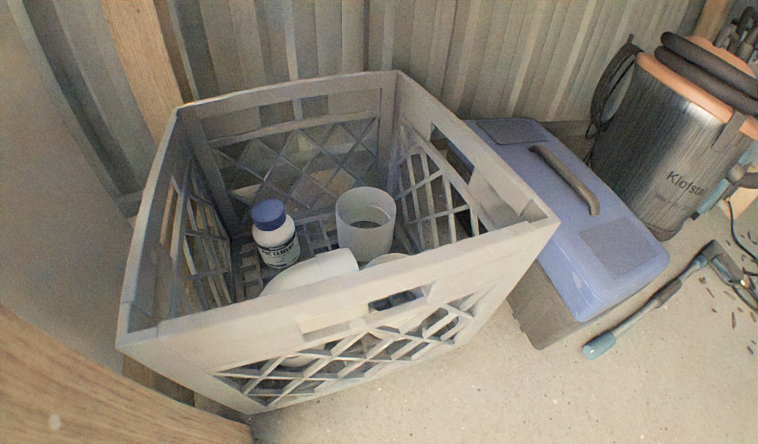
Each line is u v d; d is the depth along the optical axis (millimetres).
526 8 558
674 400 338
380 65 590
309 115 614
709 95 302
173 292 231
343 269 322
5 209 180
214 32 421
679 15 633
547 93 765
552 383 384
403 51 566
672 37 333
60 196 272
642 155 450
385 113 456
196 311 447
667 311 454
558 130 843
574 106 841
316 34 490
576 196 393
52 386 84
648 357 396
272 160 648
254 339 181
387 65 587
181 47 421
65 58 337
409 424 355
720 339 398
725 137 296
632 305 467
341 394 380
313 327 316
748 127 267
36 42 282
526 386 384
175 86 352
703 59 286
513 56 655
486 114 764
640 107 429
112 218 393
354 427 351
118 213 414
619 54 483
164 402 174
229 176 611
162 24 294
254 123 396
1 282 164
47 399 78
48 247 240
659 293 454
